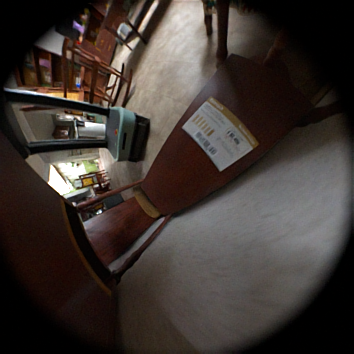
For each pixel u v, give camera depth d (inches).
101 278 3.37
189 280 2.77
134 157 25.51
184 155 9.61
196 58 6.42
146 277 4.52
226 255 2.98
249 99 3.31
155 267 5.59
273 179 3.71
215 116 5.88
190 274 3.20
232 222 4.97
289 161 2.66
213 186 8.54
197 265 3.65
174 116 15.55
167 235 11.87
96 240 12.28
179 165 10.52
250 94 3.03
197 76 8.71
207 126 6.78
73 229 4.88
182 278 3.16
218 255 3.38
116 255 12.84
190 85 10.42
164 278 3.76
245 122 4.45
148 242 10.36
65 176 96.72
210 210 9.58
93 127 39.42
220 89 4.35
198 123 7.18
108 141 21.90
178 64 8.78
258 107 3.14
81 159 78.63
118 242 15.68
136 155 25.02
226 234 4.47
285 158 3.17
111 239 15.06
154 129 20.21
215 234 5.37
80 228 5.61
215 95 4.92
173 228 13.05
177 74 10.31
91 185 58.48
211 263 3.16
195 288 2.07
